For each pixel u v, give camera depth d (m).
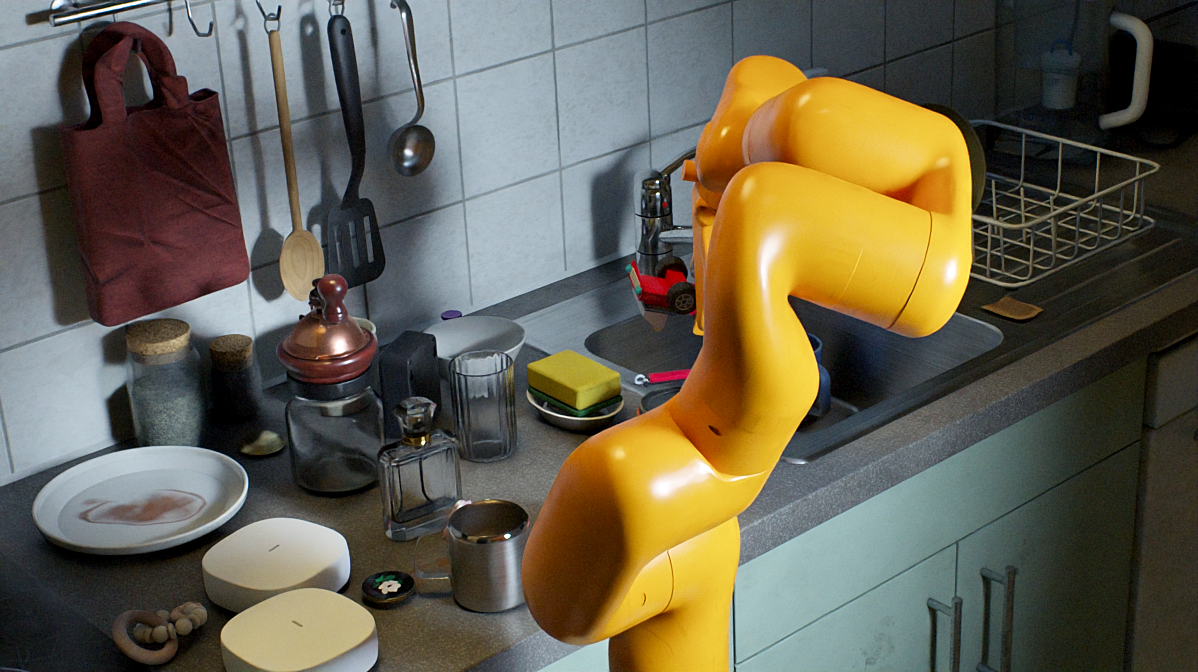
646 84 2.450
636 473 1.322
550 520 1.389
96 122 1.908
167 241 1.983
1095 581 2.403
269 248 2.141
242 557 1.760
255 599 1.721
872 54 2.723
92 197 1.897
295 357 1.892
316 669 1.602
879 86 2.753
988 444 2.159
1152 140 2.824
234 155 2.077
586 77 2.380
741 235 1.264
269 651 1.618
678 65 2.478
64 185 1.955
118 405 2.070
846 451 1.984
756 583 1.952
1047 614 2.349
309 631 1.640
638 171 2.344
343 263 2.214
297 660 1.605
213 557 1.767
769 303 1.268
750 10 2.536
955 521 2.159
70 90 1.930
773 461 1.369
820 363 2.396
